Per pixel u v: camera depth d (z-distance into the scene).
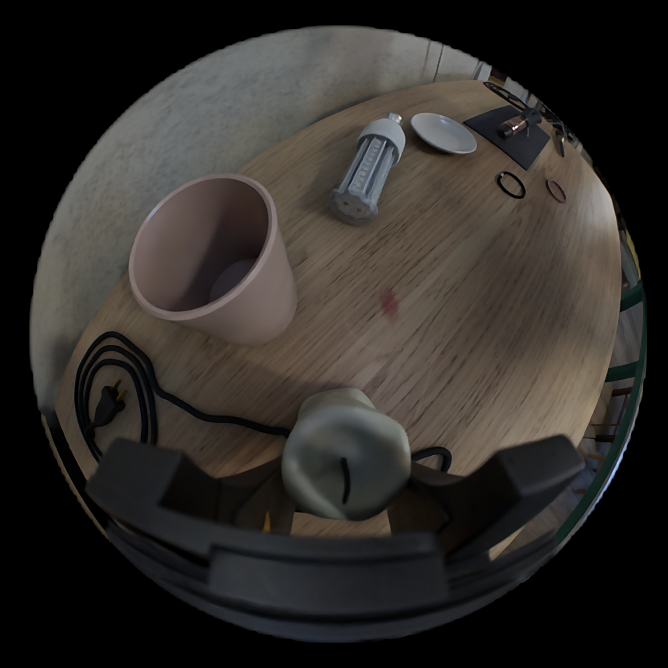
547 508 0.823
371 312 0.206
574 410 0.192
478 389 0.196
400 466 0.079
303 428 0.082
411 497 0.076
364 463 0.085
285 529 0.092
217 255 0.184
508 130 0.223
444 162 0.245
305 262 0.213
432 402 0.193
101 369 0.189
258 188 0.113
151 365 0.189
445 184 0.237
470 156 0.251
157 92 0.104
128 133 0.127
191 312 0.099
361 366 0.198
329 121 0.255
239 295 0.104
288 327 0.202
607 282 0.227
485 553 0.051
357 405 0.088
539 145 0.276
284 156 0.239
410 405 0.193
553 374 0.199
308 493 0.076
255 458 0.181
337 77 0.253
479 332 0.205
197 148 0.221
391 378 0.196
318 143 0.244
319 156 0.240
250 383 0.193
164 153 0.191
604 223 0.256
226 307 0.105
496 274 0.217
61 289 0.173
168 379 0.191
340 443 0.087
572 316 0.213
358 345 0.201
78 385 0.182
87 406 0.178
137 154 0.162
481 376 0.198
